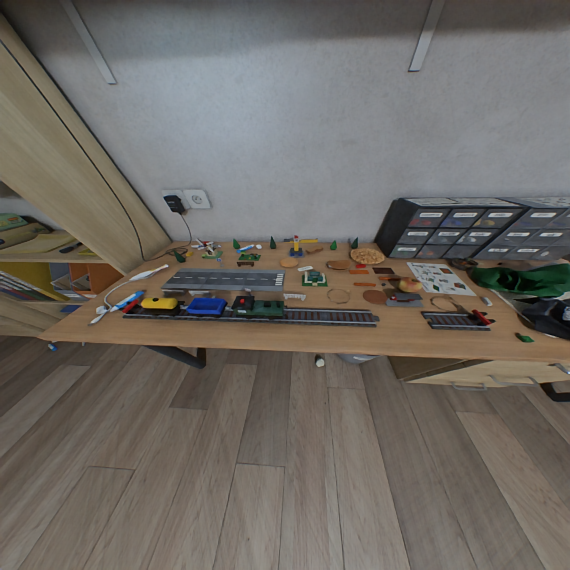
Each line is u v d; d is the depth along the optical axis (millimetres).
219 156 550
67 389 879
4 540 536
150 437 725
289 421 762
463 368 543
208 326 416
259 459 669
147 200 683
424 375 704
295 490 606
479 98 423
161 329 411
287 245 767
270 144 518
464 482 615
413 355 363
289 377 910
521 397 821
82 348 1064
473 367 526
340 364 961
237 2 338
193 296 503
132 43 383
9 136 365
